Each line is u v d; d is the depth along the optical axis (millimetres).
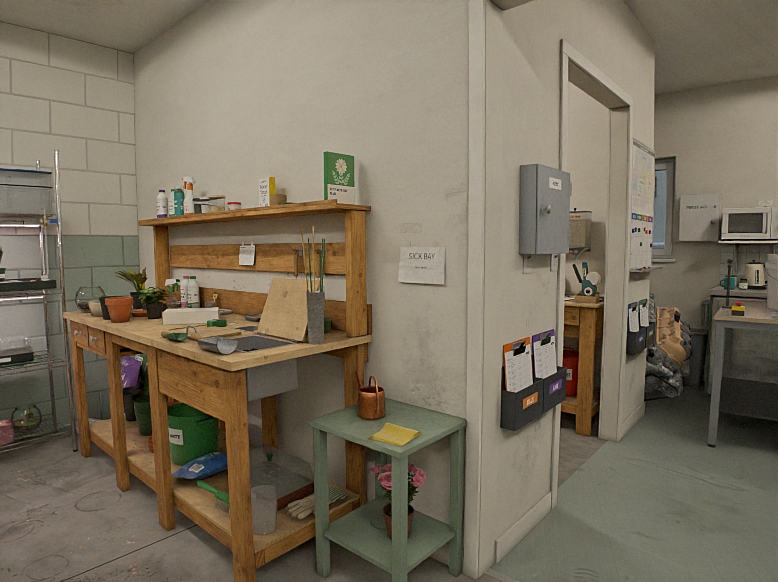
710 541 1989
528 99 1898
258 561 1722
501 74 1729
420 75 1830
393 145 1940
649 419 3480
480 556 1813
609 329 3072
